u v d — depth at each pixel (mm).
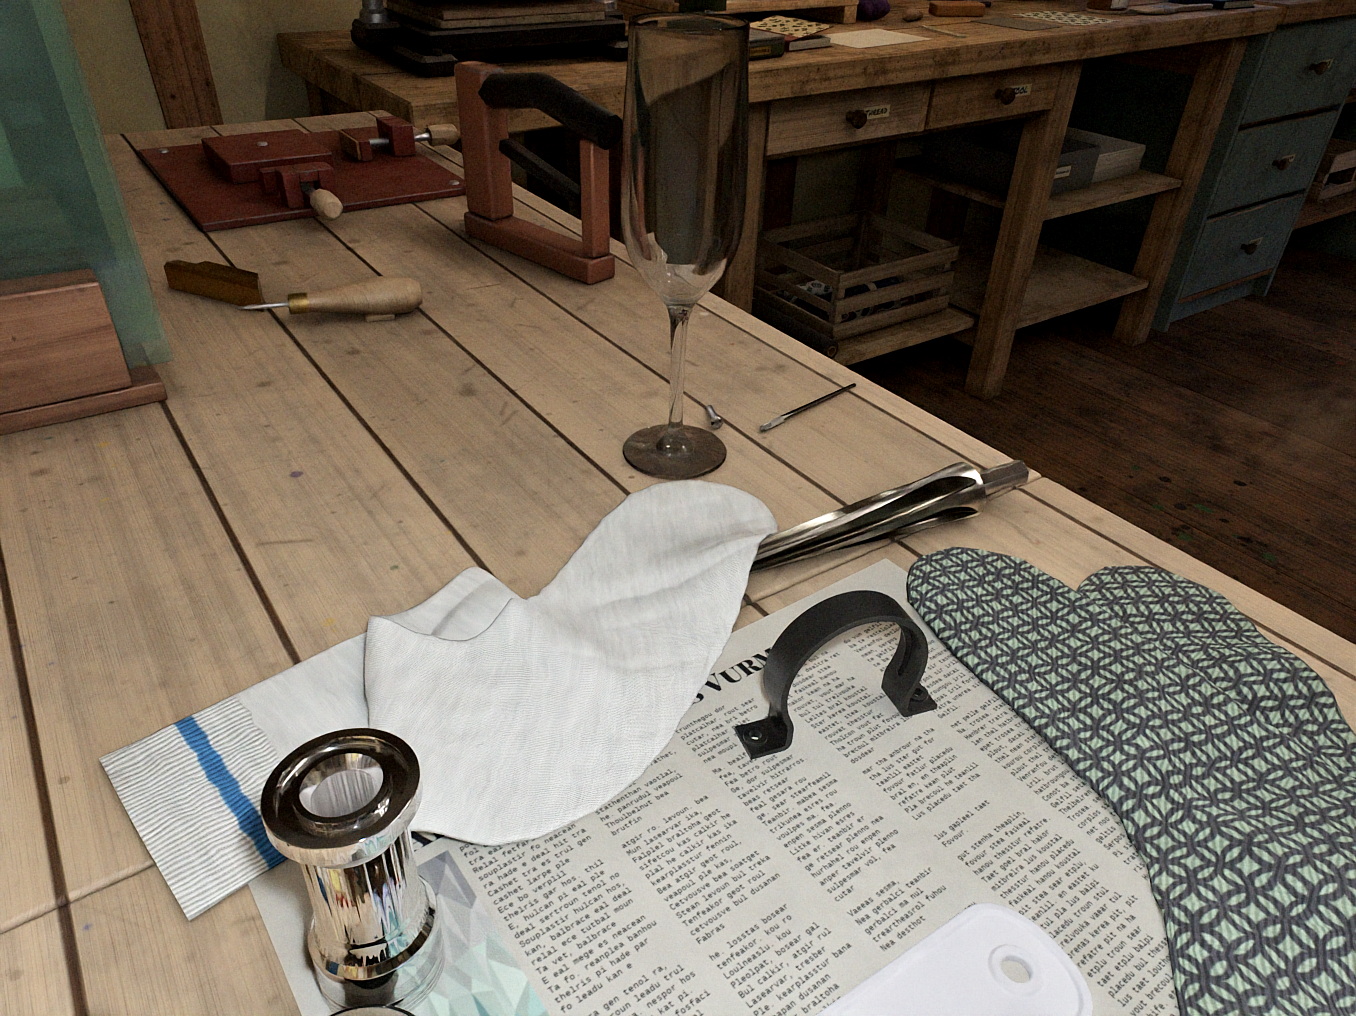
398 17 1575
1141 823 333
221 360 618
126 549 452
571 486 507
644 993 283
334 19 1808
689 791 344
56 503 482
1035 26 2066
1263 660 393
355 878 244
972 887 315
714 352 649
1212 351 2851
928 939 296
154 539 459
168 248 781
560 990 283
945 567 449
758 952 294
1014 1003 282
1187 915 302
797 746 362
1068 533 483
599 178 704
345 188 904
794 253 2352
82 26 1611
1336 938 289
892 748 363
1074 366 2746
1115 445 2378
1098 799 346
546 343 654
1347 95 2880
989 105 2032
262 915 301
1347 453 2372
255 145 945
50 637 402
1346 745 367
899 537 479
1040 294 2654
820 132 1810
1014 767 357
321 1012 277
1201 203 2755
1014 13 2245
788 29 1807
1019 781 352
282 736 358
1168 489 2216
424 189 910
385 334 658
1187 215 2679
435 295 718
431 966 277
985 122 2079
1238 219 2877
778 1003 282
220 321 668
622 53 1626
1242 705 378
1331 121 2902
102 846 321
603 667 382
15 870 313
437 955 280
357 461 522
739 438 554
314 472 512
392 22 1531
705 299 726
